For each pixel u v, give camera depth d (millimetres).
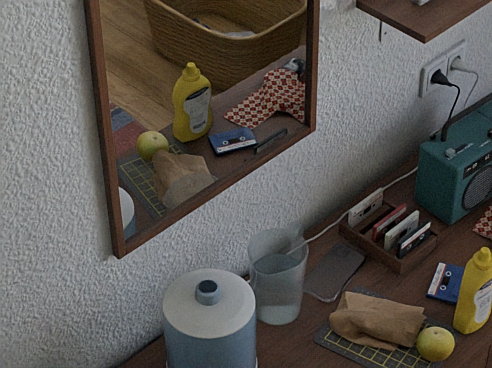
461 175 2396
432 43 2509
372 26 2304
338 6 2186
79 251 1987
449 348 2184
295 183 2382
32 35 1667
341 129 2408
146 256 2134
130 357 2258
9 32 1632
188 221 2176
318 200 2481
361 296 2337
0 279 1873
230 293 2029
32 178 1814
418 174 2484
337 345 2249
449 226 2490
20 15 1631
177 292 2034
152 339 2283
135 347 2254
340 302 2326
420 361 2215
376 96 2446
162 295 2233
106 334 2163
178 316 1996
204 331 1975
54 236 1920
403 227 2400
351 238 2448
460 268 2384
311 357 2231
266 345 2254
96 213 1971
